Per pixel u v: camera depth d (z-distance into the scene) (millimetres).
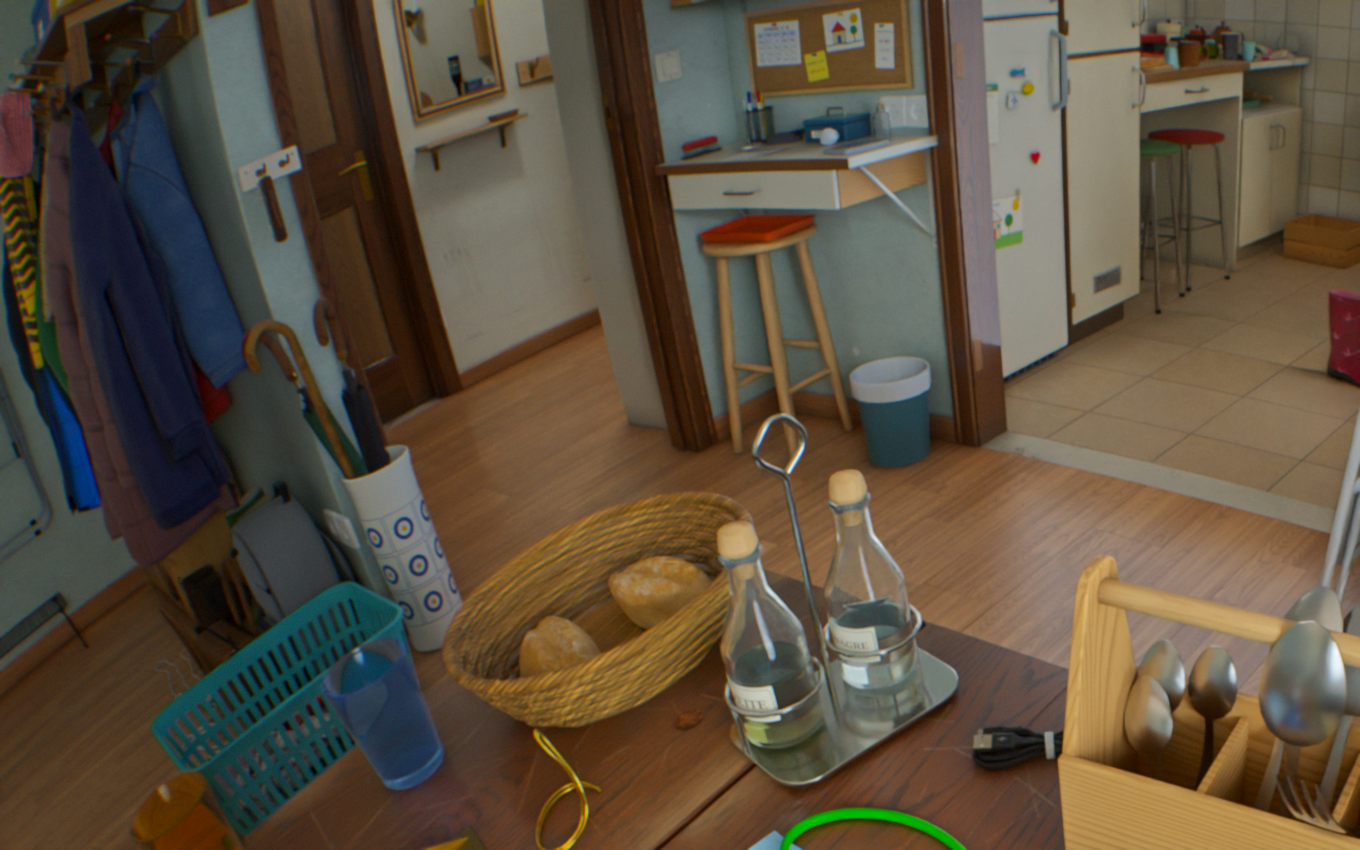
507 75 2977
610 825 660
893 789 688
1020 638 2113
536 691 668
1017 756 703
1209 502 2541
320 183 2592
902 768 703
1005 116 2527
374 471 1806
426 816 664
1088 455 2732
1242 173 3813
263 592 1853
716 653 800
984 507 2519
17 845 1632
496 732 732
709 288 2605
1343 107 3957
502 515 2610
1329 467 2705
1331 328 3096
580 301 3804
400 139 2735
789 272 2679
